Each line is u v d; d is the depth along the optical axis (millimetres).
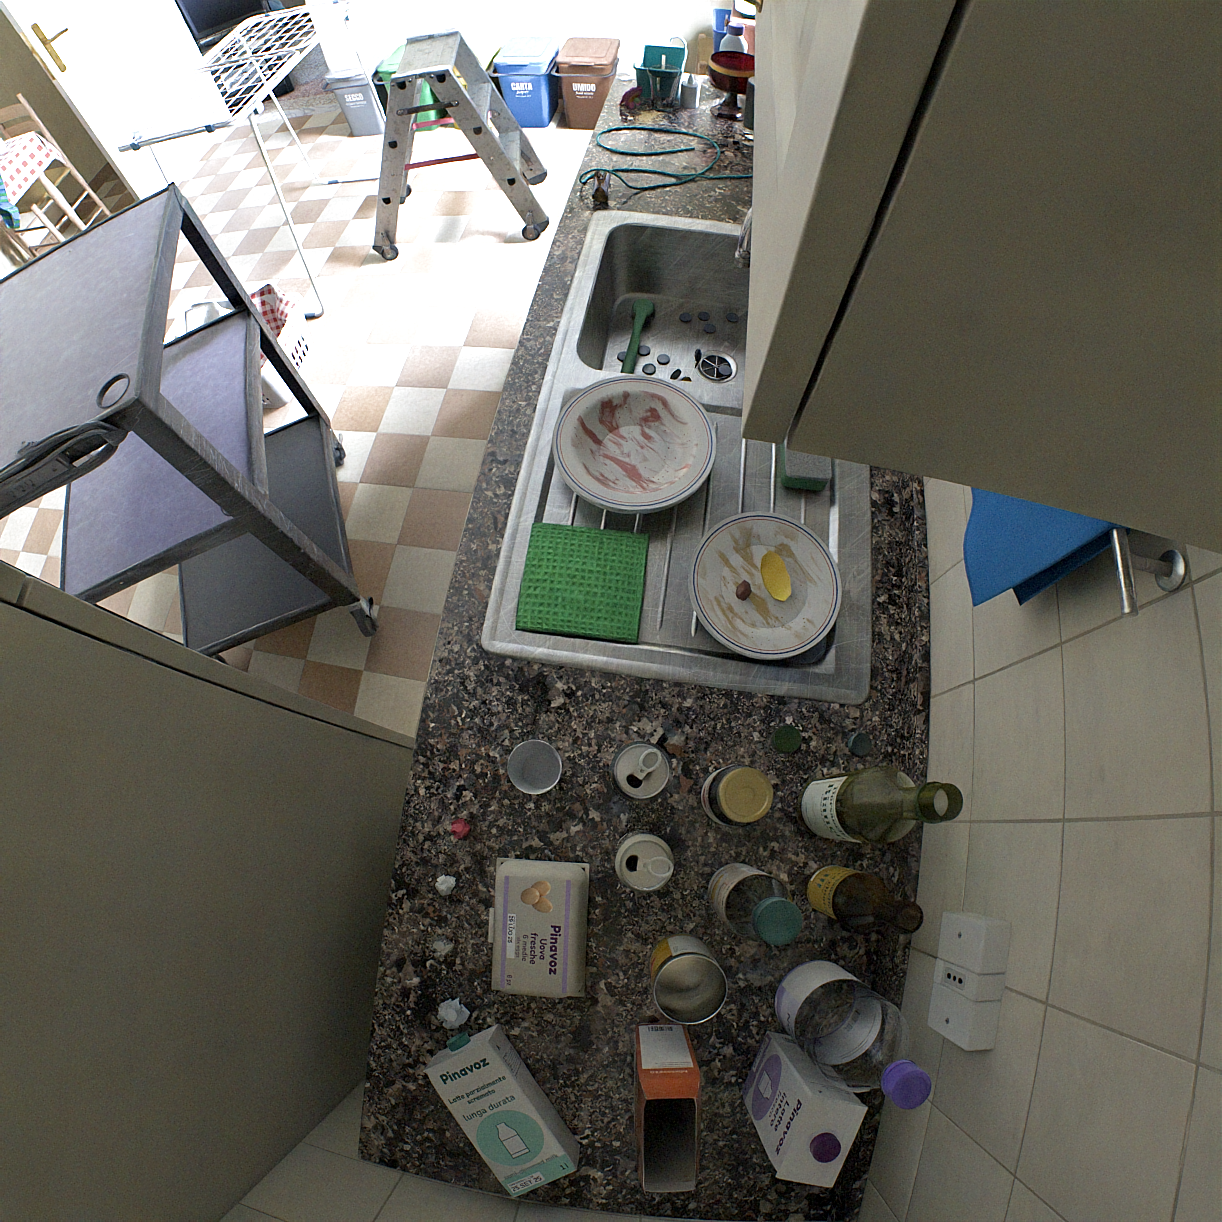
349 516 1802
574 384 867
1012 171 104
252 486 1042
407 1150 559
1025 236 120
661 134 1095
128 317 755
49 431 689
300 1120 555
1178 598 310
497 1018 617
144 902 343
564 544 782
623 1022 618
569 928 589
